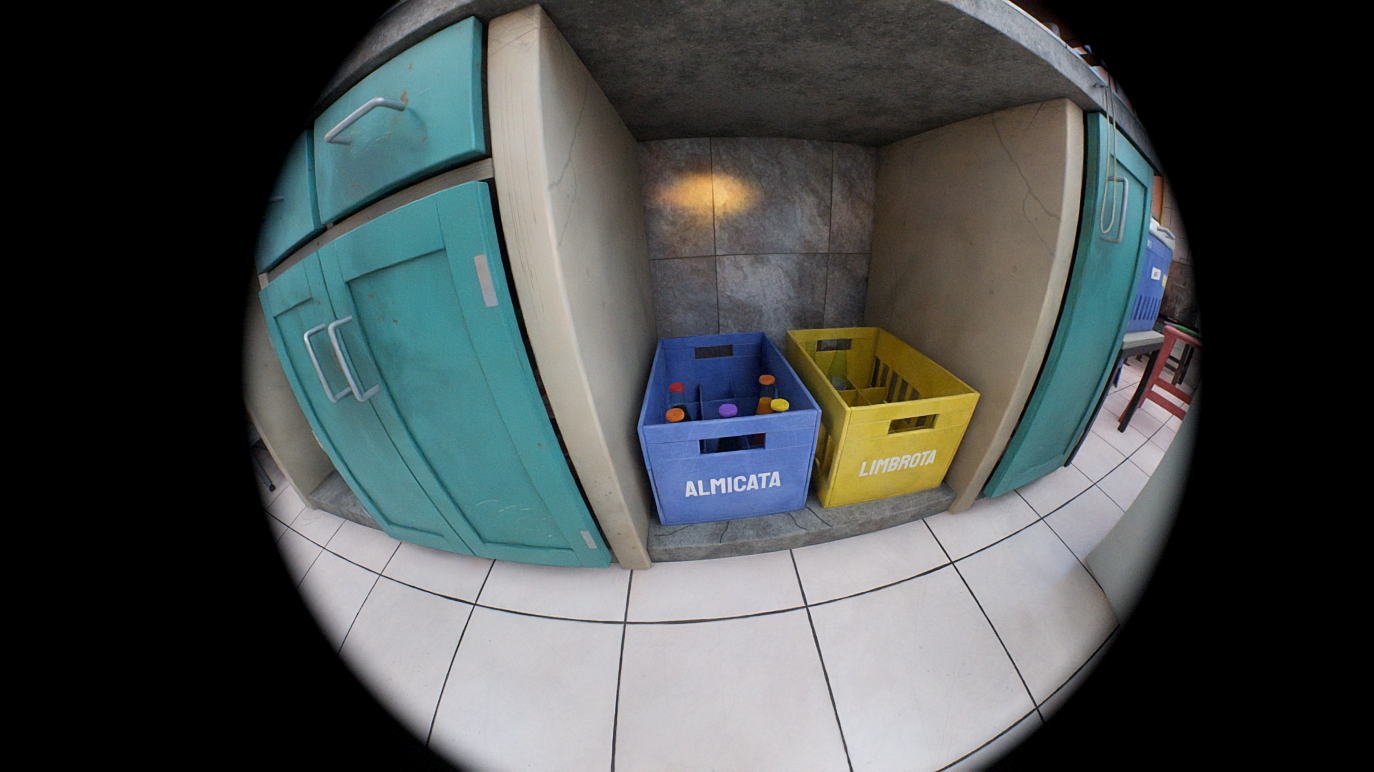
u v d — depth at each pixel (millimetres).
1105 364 391
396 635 276
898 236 704
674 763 216
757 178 744
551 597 441
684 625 414
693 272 843
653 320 842
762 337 813
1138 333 457
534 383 309
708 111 509
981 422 486
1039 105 244
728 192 755
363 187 176
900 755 187
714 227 793
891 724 233
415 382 279
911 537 526
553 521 398
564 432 352
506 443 328
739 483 507
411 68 137
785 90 414
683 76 360
